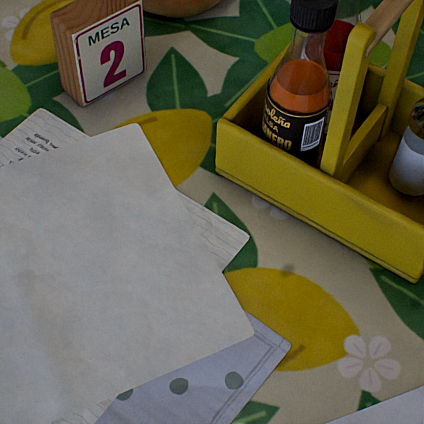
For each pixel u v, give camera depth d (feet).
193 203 2.079
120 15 2.092
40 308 1.886
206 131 2.216
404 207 2.064
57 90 2.287
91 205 2.061
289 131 1.912
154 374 1.810
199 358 1.835
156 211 2.059
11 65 2.336
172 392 1.790
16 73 2.319
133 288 1.930
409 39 1.877
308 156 1.998
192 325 1.880
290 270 1.976
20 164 2.128
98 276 1.946
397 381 1.823
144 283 1.938
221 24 2.455
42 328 1.855
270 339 1.869
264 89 2.076
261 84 2.048
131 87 2.300
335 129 1.772
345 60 1.609
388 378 1.826
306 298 1.935
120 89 2.295
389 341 1.878
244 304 1.921
